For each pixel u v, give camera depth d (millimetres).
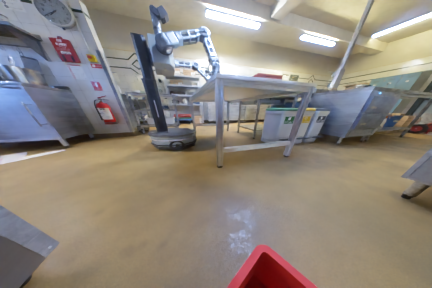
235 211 546
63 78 1499
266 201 607
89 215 522
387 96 1252
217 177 819
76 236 436
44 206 569
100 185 727
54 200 607
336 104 1505
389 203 597
